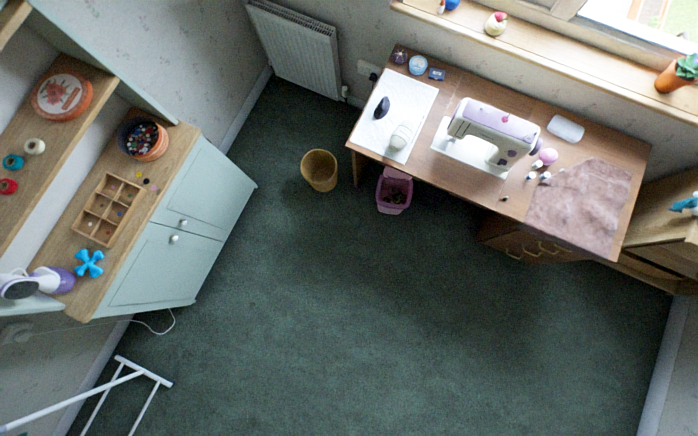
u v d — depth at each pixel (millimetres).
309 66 1897
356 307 2014
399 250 2081
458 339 1975
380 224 2115
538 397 1911
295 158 2205
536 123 1448
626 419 1886
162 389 1928
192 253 1703
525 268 2056
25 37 944
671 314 1981
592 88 1315
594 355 1954
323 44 1657
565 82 1344
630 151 1421
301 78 2069
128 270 1307
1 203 943
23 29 933
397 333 1983
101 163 1315
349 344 1972
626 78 1256
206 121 1903
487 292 2028
